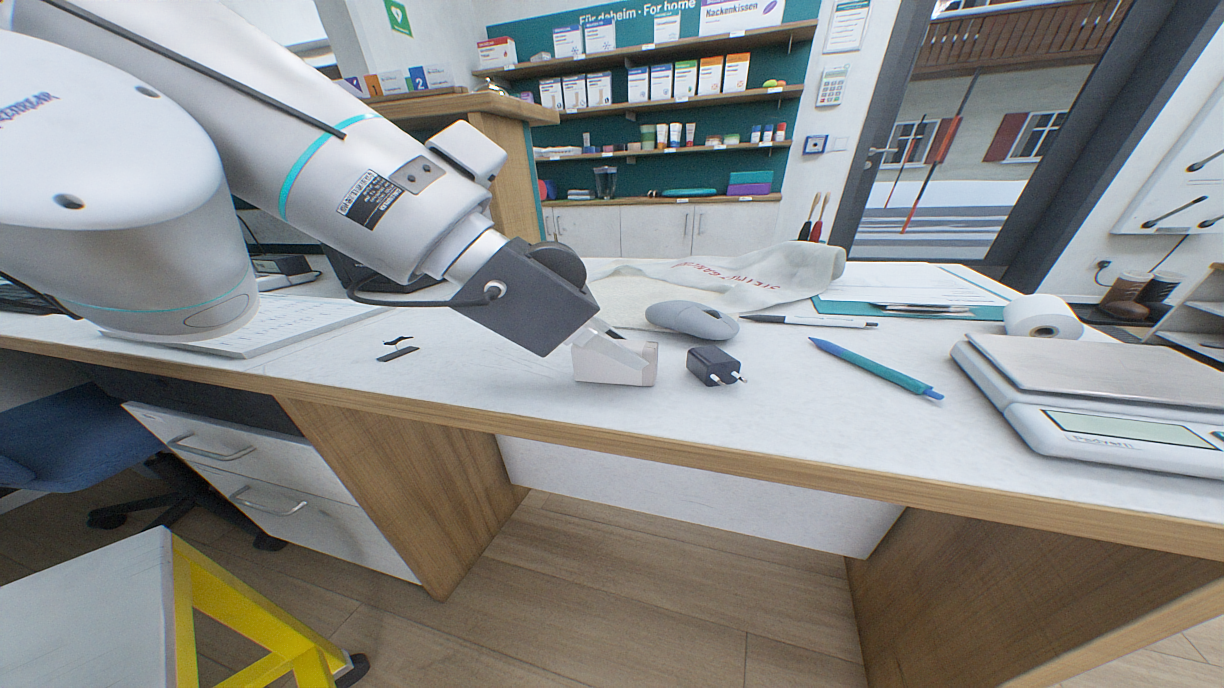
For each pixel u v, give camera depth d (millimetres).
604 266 802
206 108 180
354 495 577
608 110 2262
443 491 741
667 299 565
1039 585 366
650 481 802
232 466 669
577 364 335
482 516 886
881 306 500
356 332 499
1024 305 388
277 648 542
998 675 392
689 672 680
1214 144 1768
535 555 907
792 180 2398
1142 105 1831
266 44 192
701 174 2501
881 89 2028
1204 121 1737
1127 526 202
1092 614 313
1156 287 2029
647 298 574
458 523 805
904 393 310
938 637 495
